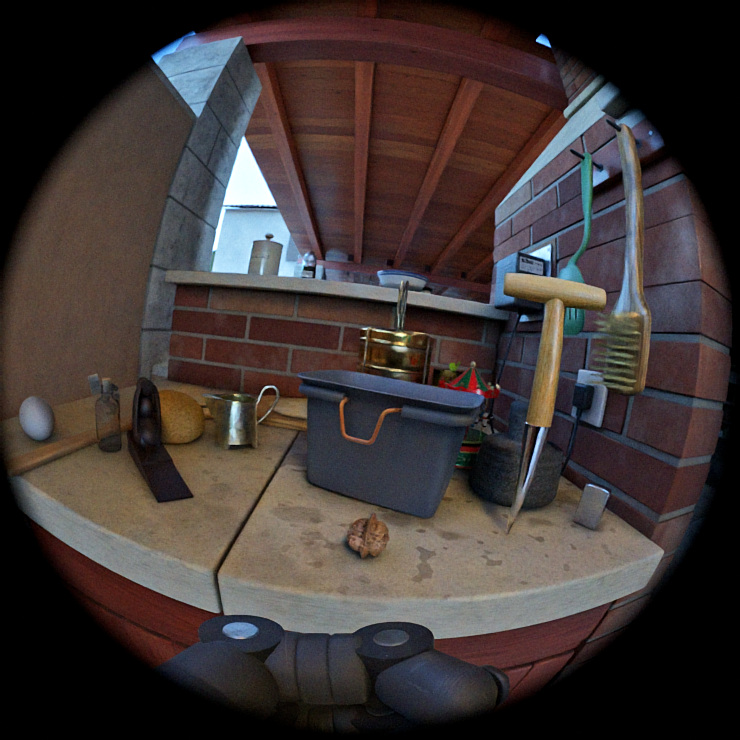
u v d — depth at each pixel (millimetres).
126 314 825
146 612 251
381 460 361
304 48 970
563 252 573
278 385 901
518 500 306
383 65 1363
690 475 247
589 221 392
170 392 474
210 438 504
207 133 965
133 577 205
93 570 247
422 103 1690
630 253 286
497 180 2480
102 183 557
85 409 473
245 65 986
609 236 417
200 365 893
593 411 438
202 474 372
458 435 332
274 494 363
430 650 52
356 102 1643
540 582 220
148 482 299
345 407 369
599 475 401
